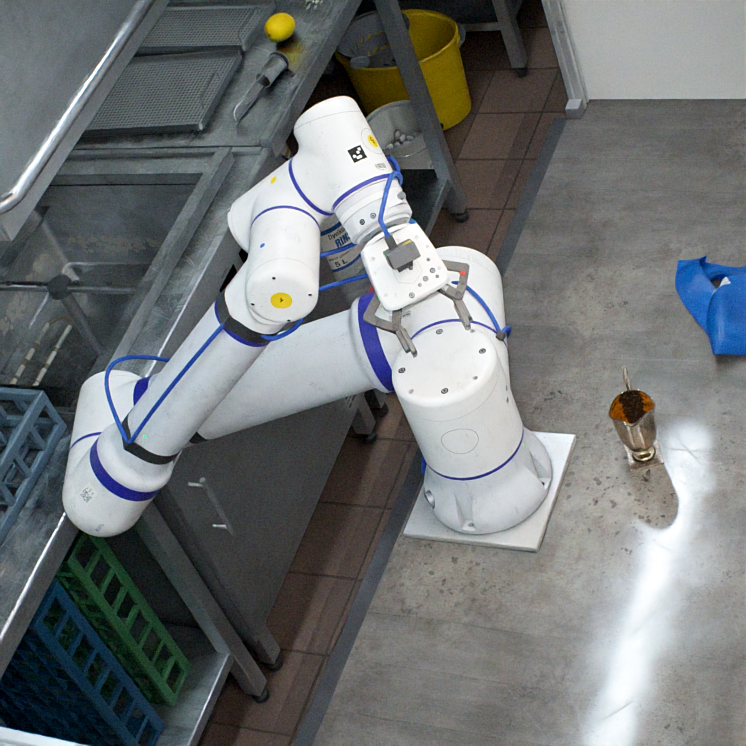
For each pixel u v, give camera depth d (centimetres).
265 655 339.6
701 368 253.6
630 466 243.8
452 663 230.0
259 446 325.0
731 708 211.3
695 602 224.4
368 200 219.4
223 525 308.9
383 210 214.2
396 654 234.0
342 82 487.7
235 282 222.1
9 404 293.0
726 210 276.3
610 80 303.1
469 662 229.2
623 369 238.5
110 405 244.3
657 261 272.9
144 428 239.3
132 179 334.6
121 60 276.5
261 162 320.6
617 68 300.2
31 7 253.2
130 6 278.0
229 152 322.9
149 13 283.4
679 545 231.9
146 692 321.1
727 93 295.4
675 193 283.1
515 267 282.6
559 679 222.7
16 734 134.4
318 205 225.1
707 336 257.8
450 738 221.5
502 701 223.1
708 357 254.7
